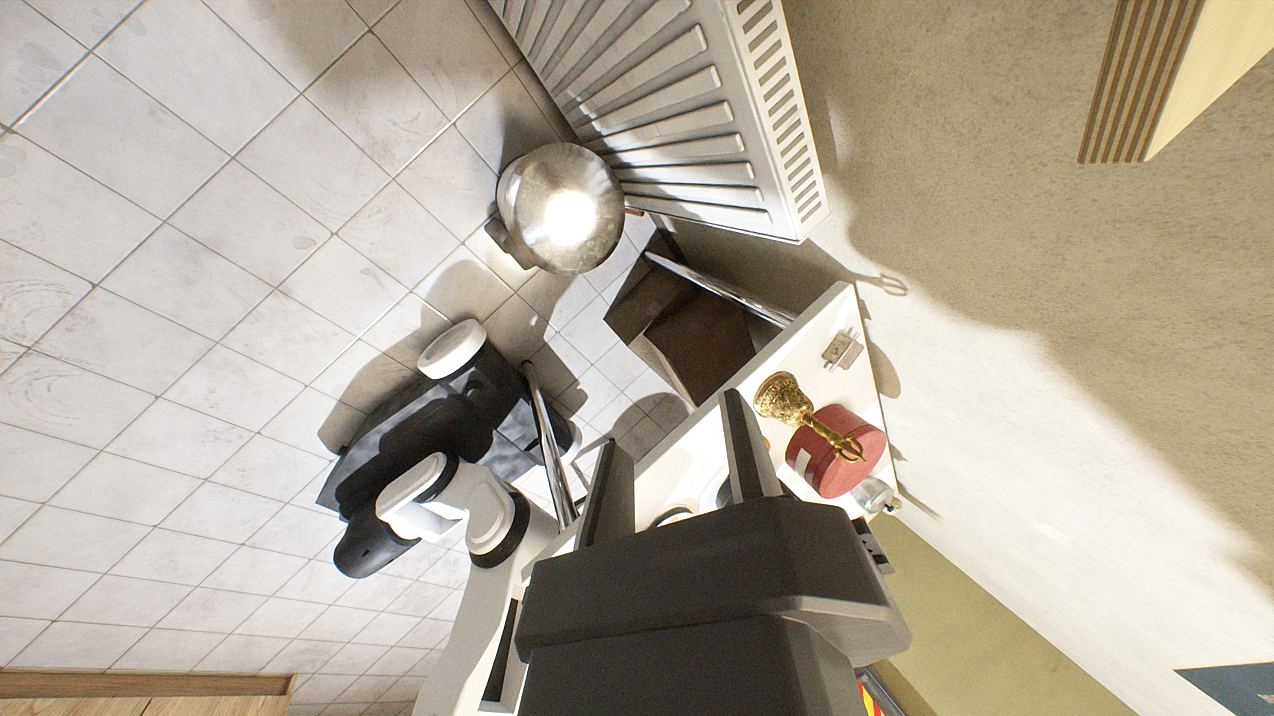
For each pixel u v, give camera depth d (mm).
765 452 131
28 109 581
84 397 766
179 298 756
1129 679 768
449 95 785
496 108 829
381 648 1499
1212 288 238
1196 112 115
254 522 1039
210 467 926
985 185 302
